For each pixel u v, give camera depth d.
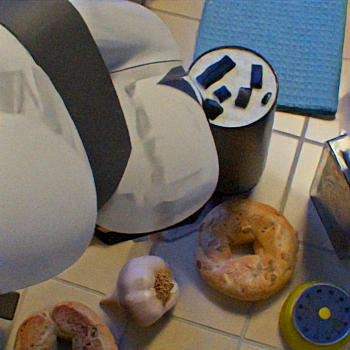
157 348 0.616
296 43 0.707
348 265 0.632
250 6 0.726
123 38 0.336
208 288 0.633
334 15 0.712
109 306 0.633
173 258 0.645
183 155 0.341
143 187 0.338
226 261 0.617
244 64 0.540
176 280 0.637
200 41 0.711
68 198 0.283
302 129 0.684
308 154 0.673
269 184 0.665
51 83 0.288
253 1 0.728
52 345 0.598
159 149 0.338
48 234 0.276
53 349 0.598
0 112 0.268
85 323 0.600
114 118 0.321
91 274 0.644
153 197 0.340
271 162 0.673
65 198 0.282
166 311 0.607
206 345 0.615
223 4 0.729
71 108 0.297
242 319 0.621
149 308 0.581
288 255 0.608
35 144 0.273
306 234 0.645
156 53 0.353
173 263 0.643
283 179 0.666
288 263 0.609
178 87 0.355
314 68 0.692
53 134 0.281
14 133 0.267
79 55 0.303
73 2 0.317
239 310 0.624
